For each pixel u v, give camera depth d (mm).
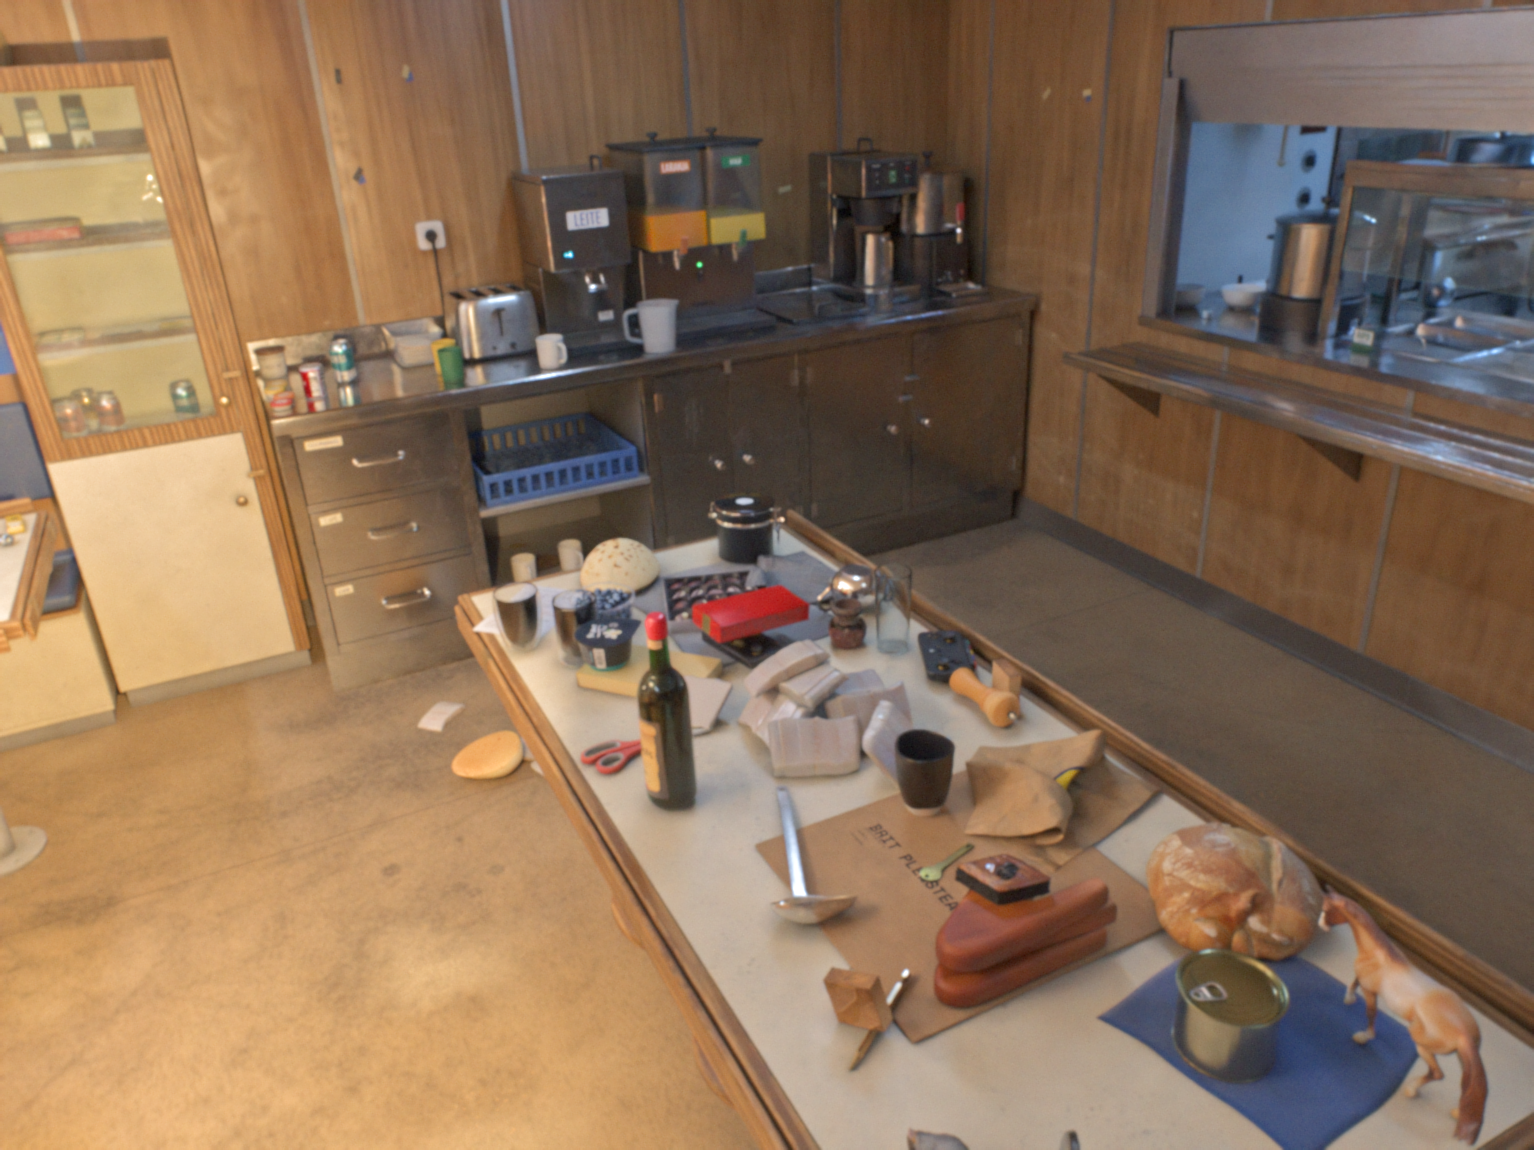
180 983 2393
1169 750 2992
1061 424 4148
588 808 1636
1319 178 4171
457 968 2393
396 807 2932
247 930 2533
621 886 1488
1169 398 3645
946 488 4225
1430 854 2567
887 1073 1184
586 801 1650
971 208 4338
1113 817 1544
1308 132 4064
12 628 2317
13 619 2325
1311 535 3271
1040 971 1278
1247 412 2987
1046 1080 1166
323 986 2365
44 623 3187
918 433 4077
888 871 1468
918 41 4182
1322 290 3332
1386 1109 1115
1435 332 3342
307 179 3448
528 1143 1994
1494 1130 1088
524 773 3044
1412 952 1307
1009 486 4360
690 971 1331
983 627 3677
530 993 2318
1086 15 3599
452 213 3669
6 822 2807
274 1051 2212
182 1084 2150
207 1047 2230
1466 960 1245
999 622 3703
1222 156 3790
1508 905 2408
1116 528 4007
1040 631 3633
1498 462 2537
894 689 1753
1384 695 3168
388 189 3559
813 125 4115
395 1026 2255
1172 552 3786
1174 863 1347
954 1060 1195
